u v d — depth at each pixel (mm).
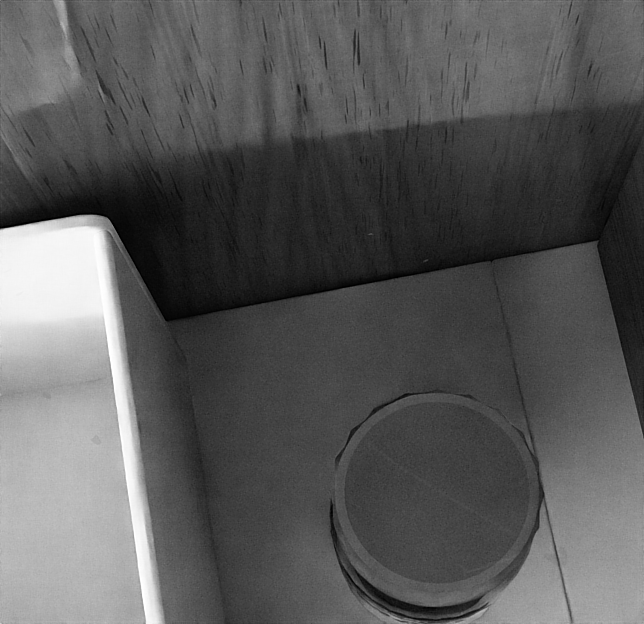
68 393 421
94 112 290
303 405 421
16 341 373
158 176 327
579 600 405
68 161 311
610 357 421
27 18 251
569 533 409
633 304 391
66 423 419
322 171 342
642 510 410
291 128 315
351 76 296
